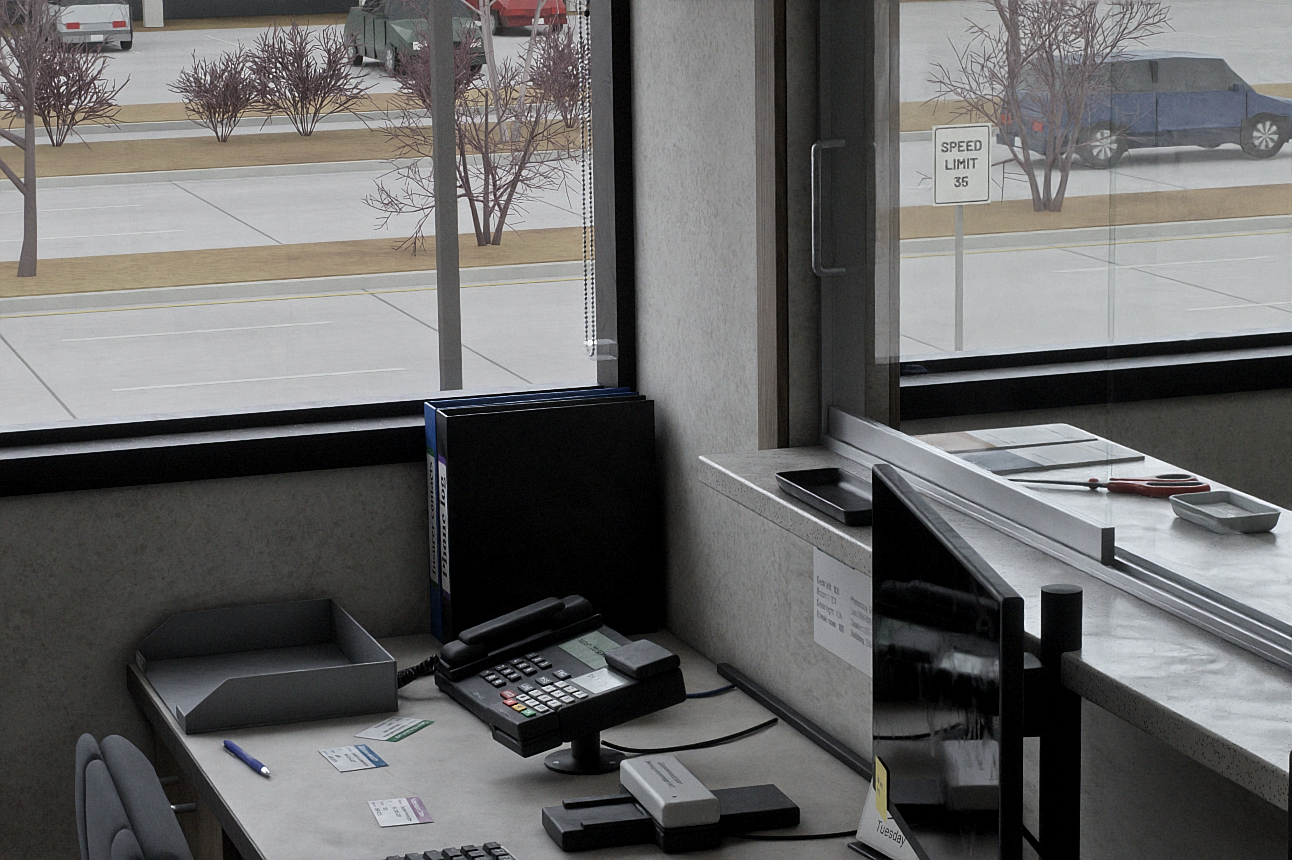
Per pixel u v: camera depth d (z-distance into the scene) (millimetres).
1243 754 2326
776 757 3369
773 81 3381
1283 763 2292
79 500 3738
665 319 3823
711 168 3627
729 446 3644
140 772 2801
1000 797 2374
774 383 3451
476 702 3526
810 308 3439
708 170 3637
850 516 3061
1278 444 4271
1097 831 2814
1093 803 2817
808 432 3465
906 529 2683
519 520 3802
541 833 3131
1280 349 4284
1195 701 2454
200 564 3802
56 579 3747
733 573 3666
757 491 3255
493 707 3331
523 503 3799
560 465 3807
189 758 3417
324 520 3843
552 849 3082
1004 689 2355
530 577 3820
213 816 3463
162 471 3753
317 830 3152
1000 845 2381
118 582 3772
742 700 3587
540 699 3324
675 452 3828
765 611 3575
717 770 3327
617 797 3154
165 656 3787
